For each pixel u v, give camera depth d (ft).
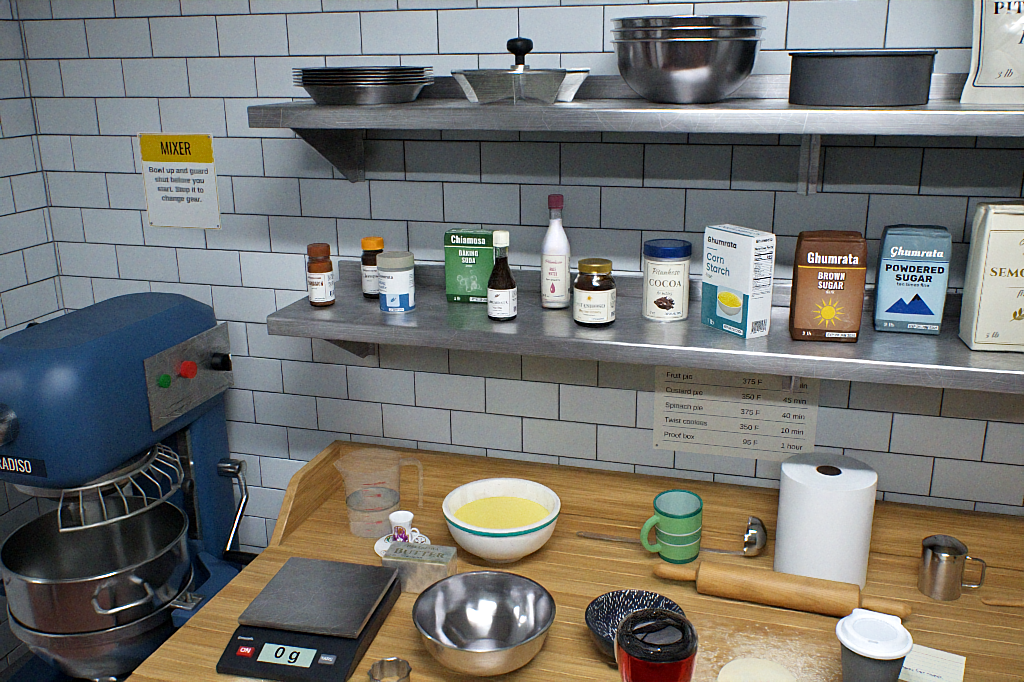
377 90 5.079
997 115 4.110
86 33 6.386
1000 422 5.429
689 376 5.861
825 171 5.302
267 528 7.166
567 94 5.117
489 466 6.364
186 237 6.625
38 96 6.639
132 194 6.650
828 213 5.362
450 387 6.373
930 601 5.261
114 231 6.783
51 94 6.602
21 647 6.951
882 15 4.999
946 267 4.820
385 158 6.031
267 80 6.107
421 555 5.396
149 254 6.755
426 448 6.564
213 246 6.584
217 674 4.712
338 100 5.129
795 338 4.876
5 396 5.125
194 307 6.231
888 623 4.387
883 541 5.735
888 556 5.732
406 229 6.132
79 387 5.188
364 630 4.856
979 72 4.544
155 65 6.306
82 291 7.019
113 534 6.518
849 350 4.716
